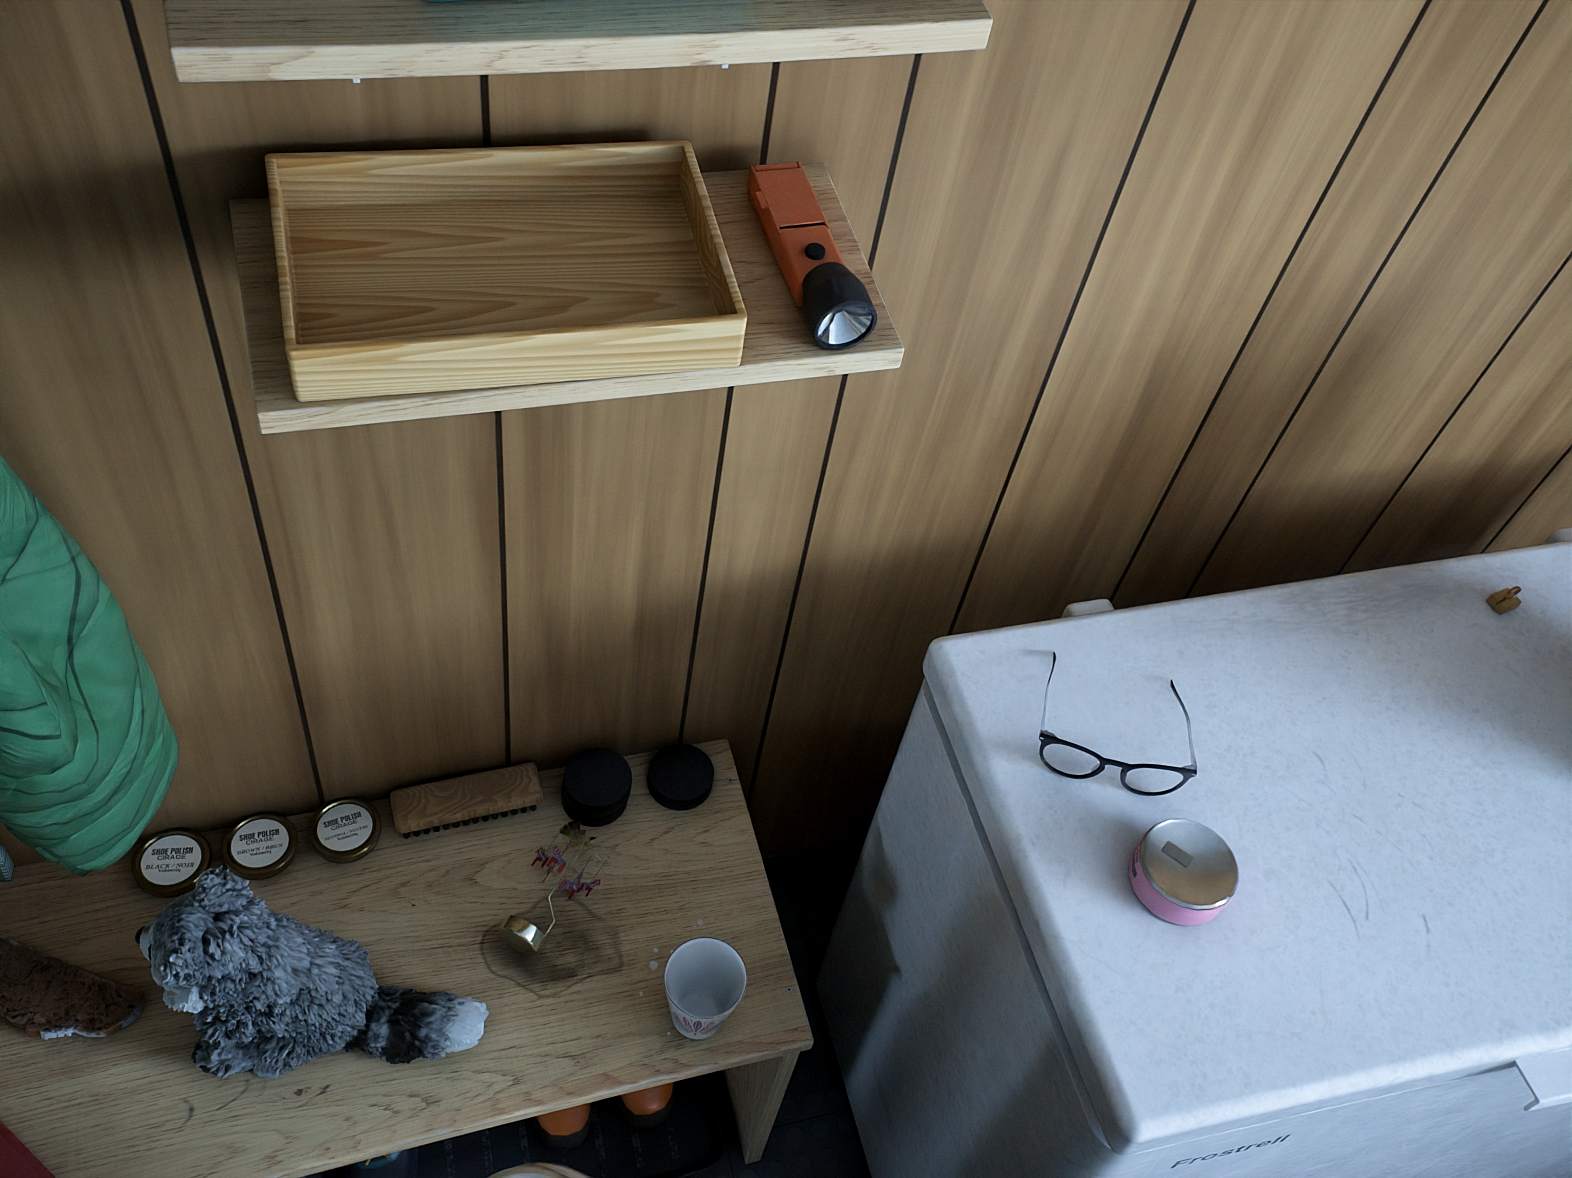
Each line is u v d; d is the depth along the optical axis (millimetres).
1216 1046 1255
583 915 1674
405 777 1703
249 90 987
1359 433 1663
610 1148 1969
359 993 1522
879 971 1784
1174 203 1296
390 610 1453
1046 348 1403
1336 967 1313
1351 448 1683
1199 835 1329
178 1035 1550
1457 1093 1386
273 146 1022
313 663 1488
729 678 1721
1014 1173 1455
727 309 1008
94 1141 1486
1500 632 1560
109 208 1029
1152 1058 1242
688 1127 1996
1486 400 1677
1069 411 1490
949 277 1292
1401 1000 1303
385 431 1259
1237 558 1812
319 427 959
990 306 1335
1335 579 1577
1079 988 1270
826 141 1140
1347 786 1424
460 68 785
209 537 1306
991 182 1218
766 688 1762
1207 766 1417
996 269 1300
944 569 1659
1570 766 1472
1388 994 1305
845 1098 2048
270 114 1003
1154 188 1275
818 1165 1993
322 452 1259
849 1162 2001
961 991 1521
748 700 1773
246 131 1009
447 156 1038
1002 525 1620
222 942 1426
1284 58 1202
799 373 1038
